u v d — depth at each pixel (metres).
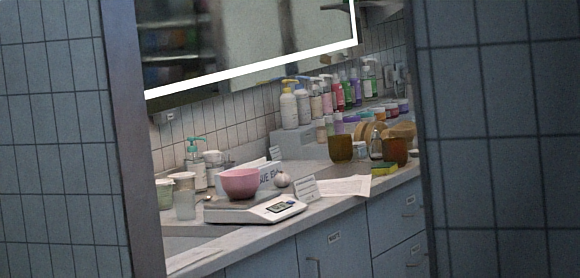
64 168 2.794
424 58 1.555
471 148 1.536
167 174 4.109
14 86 2.843
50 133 2.804
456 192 1.553
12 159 2.872
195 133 4.268
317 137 4.525
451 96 1.542
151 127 4.080
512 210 1.517
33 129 2.828
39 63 2.796
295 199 3.832
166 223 3.709
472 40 1.519
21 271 2.899
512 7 1.488
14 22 2.821
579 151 1.464
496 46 1.504
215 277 3.236
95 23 2.702
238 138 4.470
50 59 2.779
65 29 2.747
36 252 2.868
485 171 1.530
